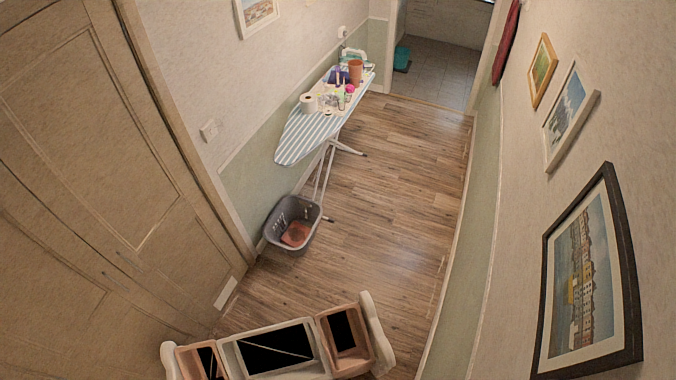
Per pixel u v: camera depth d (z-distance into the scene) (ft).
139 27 2.597
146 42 2.766
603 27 1.811
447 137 9.966
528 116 3.853
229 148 5.046
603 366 0.968
